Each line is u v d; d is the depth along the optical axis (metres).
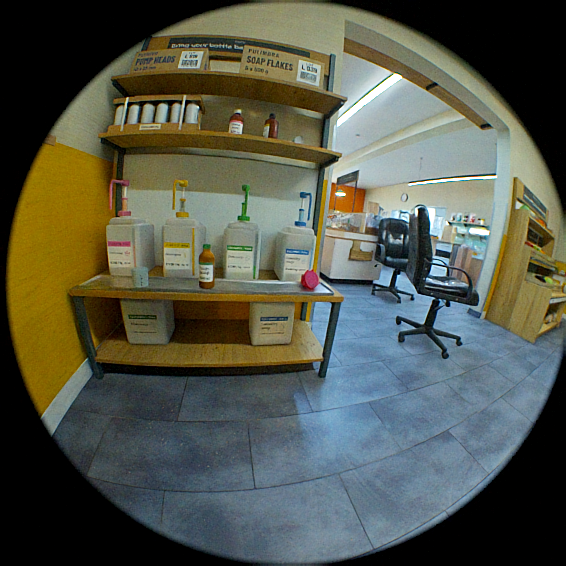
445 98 1.624
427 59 1.108
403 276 4.282
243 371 1.104
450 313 2.300
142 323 0.936
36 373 0.459
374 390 1.037
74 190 0.671
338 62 1.035
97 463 0.445
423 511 0.417
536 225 1.828
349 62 1.927
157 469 0.517
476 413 0.818
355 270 3.076
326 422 0.829
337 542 0.362
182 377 0.984
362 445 0.716
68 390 0.625
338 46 0.990
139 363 0.852
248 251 1.015
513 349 1.442
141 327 0.940
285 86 0.850
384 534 0.368
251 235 0.996
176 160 1.019
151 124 0.770
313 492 0.530
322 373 1.107
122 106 0.705
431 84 1.471
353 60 1.873
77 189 0.691
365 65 1.922
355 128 3.864
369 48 1.241
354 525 0.413
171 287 0.836
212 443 0.671
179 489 0.473
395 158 5.133
